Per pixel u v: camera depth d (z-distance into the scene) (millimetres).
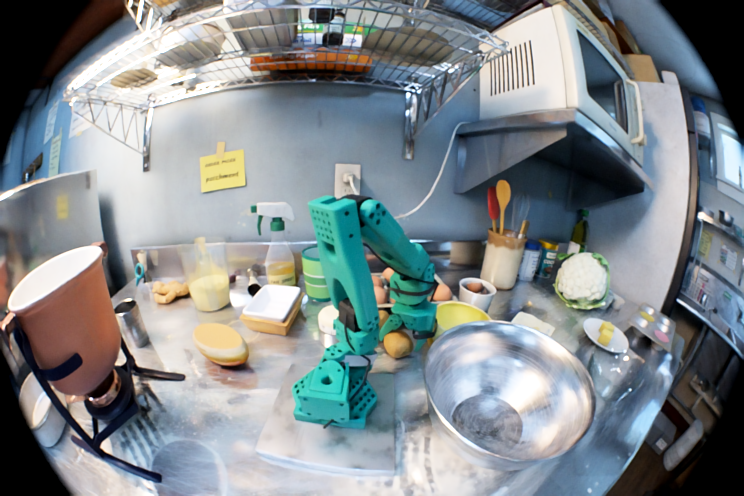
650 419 136
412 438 243
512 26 335
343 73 519
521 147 435
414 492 172
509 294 620
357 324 264
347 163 628
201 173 538
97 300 129
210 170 543
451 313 469
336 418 219
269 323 394
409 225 731
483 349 326
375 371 356
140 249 516
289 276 534
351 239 208
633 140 318
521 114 384
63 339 68
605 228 735
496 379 309
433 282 315
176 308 437
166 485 104
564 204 849
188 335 366
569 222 893
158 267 551
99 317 128
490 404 284
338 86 543
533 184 776
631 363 285
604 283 436
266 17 227
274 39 308
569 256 599
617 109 296
